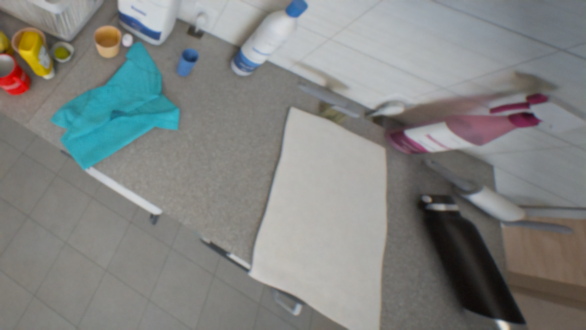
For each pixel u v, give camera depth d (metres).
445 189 0.575
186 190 0.534
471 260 0.455
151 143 0.574
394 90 0.578
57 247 1.228
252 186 0.547
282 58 0.672
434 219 0.507
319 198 0.542
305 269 0.481
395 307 0.468
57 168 1.393
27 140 1.450
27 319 1.102
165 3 0.540
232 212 0.521
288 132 0.604
